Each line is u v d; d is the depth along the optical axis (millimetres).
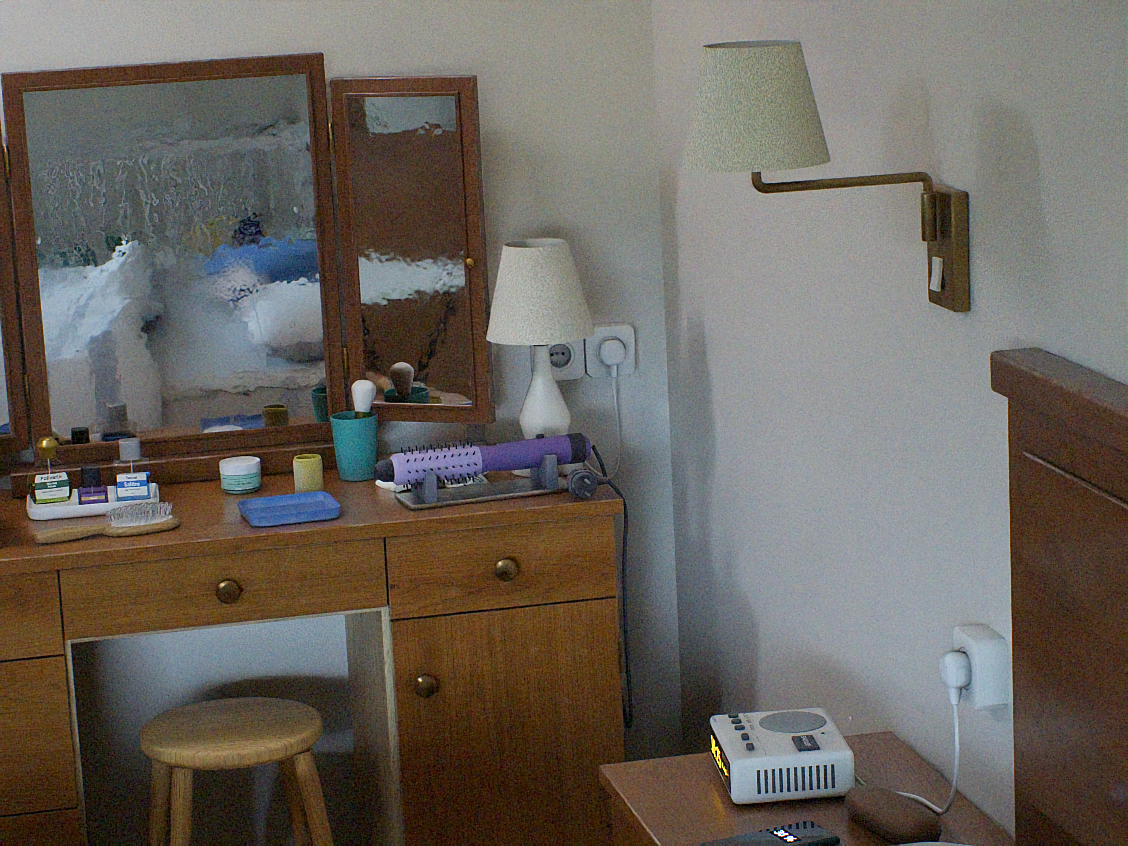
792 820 3337
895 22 3435
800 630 4081
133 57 4436
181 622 4126
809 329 3903
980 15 3152
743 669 4414
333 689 4700
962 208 3239
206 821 4695
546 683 4267
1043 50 2981
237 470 4364
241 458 4405
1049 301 3029
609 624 4271
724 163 3150
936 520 3453
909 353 3496
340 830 4749
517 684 4257
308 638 4674
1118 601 2768
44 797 4130
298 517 4163
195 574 4117
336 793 4735
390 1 4508
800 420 3985
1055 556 2921
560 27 4575
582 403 4702
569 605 4251
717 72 3158
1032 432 2975
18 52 4396
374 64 4521
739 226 4205
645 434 4736
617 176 4642
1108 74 2820
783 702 4205
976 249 3232
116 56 4430
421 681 4190
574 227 4643
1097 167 2868
